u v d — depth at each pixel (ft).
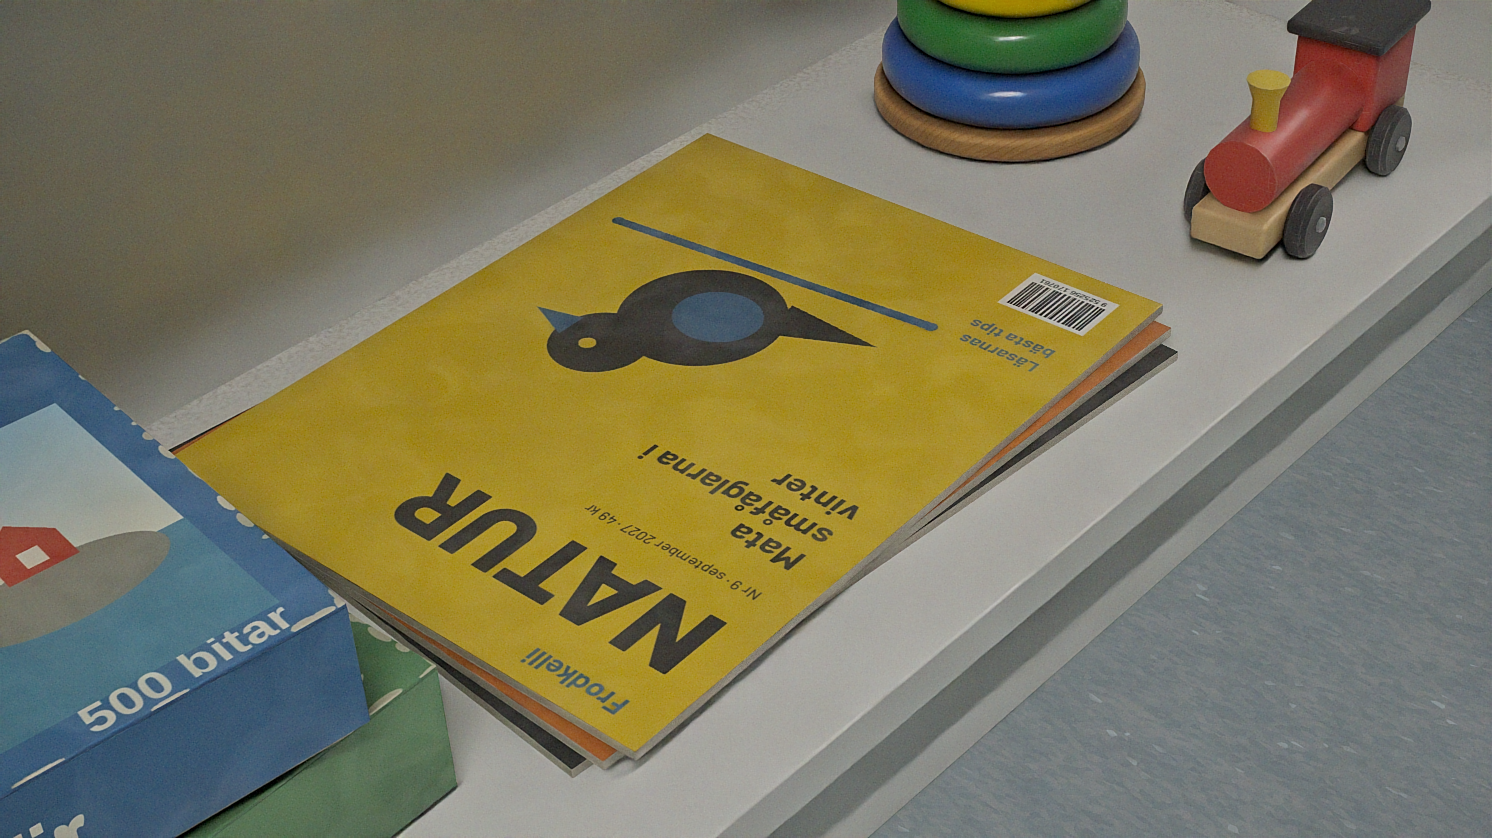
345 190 2.507
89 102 2.197
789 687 2.034
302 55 2.380
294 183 2.444
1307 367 2.482
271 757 1.707
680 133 2.921
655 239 2.631
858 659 2.062
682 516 2.188
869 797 2.222
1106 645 2.484
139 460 1.854
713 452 2.274
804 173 2.748
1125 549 2.459
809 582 2.097
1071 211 2.721
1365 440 2.781
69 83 2.170
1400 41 2.687
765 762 1.955
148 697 1.610
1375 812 2.257
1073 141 2.802
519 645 2.039
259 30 2.323
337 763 1.786
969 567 2.165
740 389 2.366
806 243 2.609
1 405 1.930
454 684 2.052
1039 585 2.176
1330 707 2.387
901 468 2.239
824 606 2.126
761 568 2.117
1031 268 2.543
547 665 2.015
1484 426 2.795
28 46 2.118
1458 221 2.668
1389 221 2.672
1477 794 2.272
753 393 2.359
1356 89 2.657
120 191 2.269
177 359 2.417
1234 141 2.522
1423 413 2.823
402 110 2.524
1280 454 2.701
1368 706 2.386
